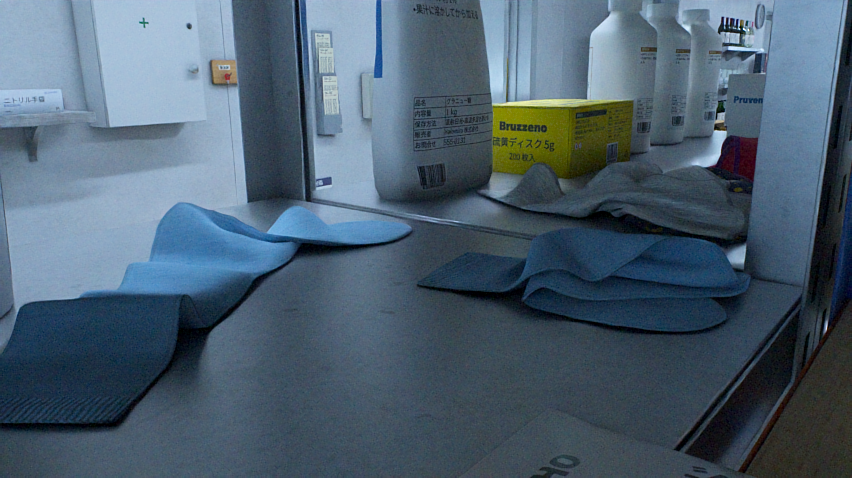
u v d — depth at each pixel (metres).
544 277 0.334
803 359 0.343
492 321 0.311
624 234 0.367
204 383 0.252
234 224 0.434
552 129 0.715
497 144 0.762
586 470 0.176
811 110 0.338
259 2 0.588
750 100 0.769
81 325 0.280
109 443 0.212
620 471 0.174
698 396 0.237
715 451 0.238
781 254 0.361
